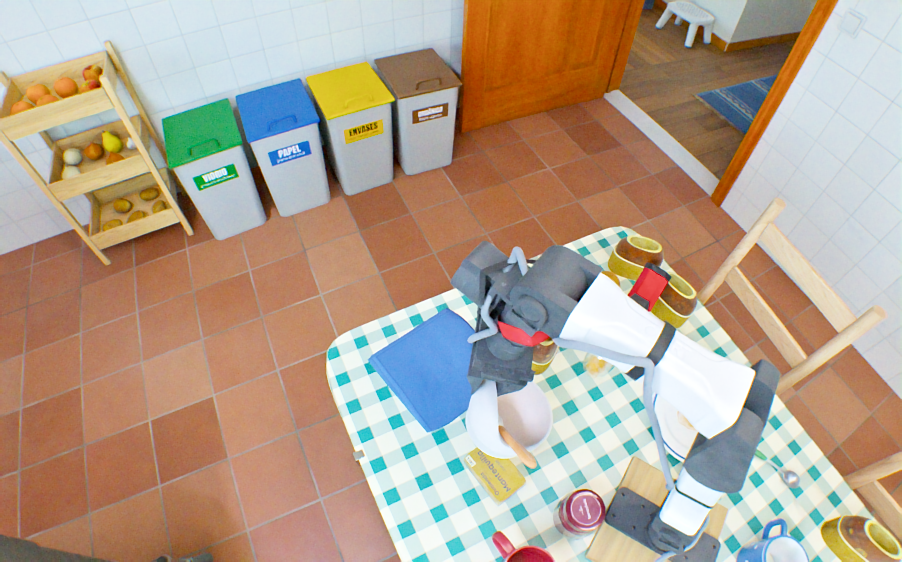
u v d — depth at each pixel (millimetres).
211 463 1448
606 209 2247
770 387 404
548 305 451
